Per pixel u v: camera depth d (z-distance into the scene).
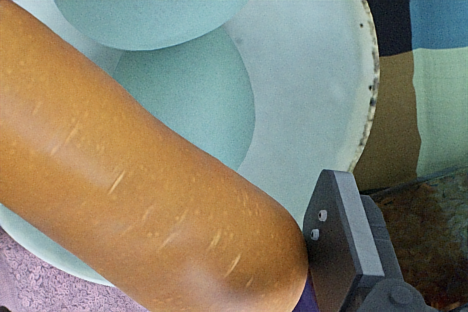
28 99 0.135
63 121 0.141
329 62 0.318
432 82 0.369
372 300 0.163
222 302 0.178
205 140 0.284
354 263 0.171
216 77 0.285
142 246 0.163
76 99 0.142
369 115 0.307
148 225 0.161
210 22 0.259
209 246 0.170
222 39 0.295
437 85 0.369
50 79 0.138
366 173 0.384
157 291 0.172
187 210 0.165
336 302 0.179
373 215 0.191
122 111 0.153
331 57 0.316
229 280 0.175
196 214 0.166
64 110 0.141
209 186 0.170
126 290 0.175
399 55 0.363
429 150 0.385
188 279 0.171
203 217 0.168
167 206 0.162
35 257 0.304
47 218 0.153
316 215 0.197
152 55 0.283
